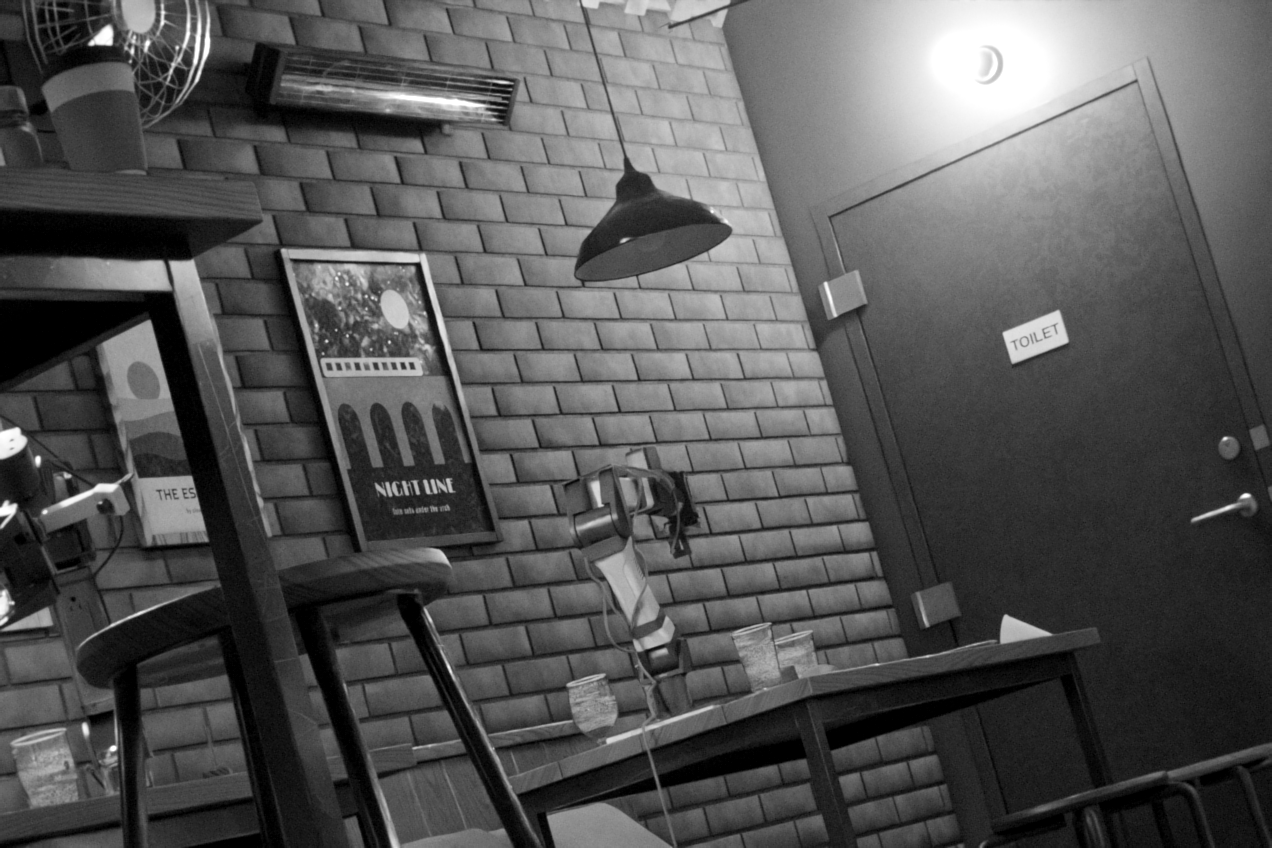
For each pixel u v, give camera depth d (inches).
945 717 296.22
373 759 156.88
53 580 146.37
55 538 160.20
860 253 299.80
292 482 233.94
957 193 293.25
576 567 259.59
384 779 228.41
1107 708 286.24
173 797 144.92
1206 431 279.25
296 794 82.37
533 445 260.20
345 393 241.74
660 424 276.63
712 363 286.83
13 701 204.43
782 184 304.53
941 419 295.29
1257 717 277.50
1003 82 289.70
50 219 79.66
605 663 258.57
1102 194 284.35
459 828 232.65
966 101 292.09
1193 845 281.71
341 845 82.56
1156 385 281.96
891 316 298.06
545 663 251.98
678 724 197.68
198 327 84.55
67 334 87.26
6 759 202.33
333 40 255.74
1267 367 275.37
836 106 300.52
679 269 287.41
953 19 292.54
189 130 237.34
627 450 271.15
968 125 292.07
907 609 298.19
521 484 257.44
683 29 301.91
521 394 261.14
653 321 281.43
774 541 285.66
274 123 245.99
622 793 215.78
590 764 201.86
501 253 265.46
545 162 275.18
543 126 276.76
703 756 198.54
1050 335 287.98
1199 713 280.81
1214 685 279.83
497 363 259.79
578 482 202.88
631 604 202.92
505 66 274.93
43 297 80.85
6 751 202.55
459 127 266.61
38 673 207.00
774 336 297.29
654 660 204.47
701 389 283.90
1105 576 285.79
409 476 244.86
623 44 292.10
